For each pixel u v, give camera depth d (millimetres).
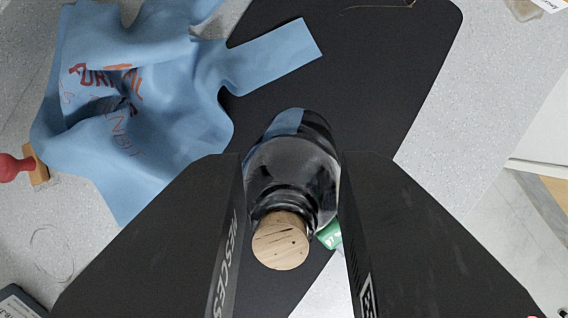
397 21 299
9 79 272
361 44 301
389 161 94
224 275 71
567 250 1246
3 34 231
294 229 79
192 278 60
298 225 81
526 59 304
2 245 323
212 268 62
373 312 55
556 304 1268
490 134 310
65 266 323
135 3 302
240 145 308
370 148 308
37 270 324
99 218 318
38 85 308
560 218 1068
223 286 70
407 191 81
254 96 305
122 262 63
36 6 241
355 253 76
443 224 69
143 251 66
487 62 305
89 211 318
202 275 60
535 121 788
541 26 300
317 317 325
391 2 297
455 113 309
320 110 305
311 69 303
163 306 54
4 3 214
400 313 51
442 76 306
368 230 70
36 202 318
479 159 312
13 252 323
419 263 60
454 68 306
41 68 307
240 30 300
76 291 55
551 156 834
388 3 297
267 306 320
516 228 1237
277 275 317
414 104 304
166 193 84
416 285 56
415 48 300
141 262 63
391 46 301
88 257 322
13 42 246
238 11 303
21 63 274
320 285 322
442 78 306
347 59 302
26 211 319
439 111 309
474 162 312
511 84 306
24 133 312
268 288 318
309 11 299
